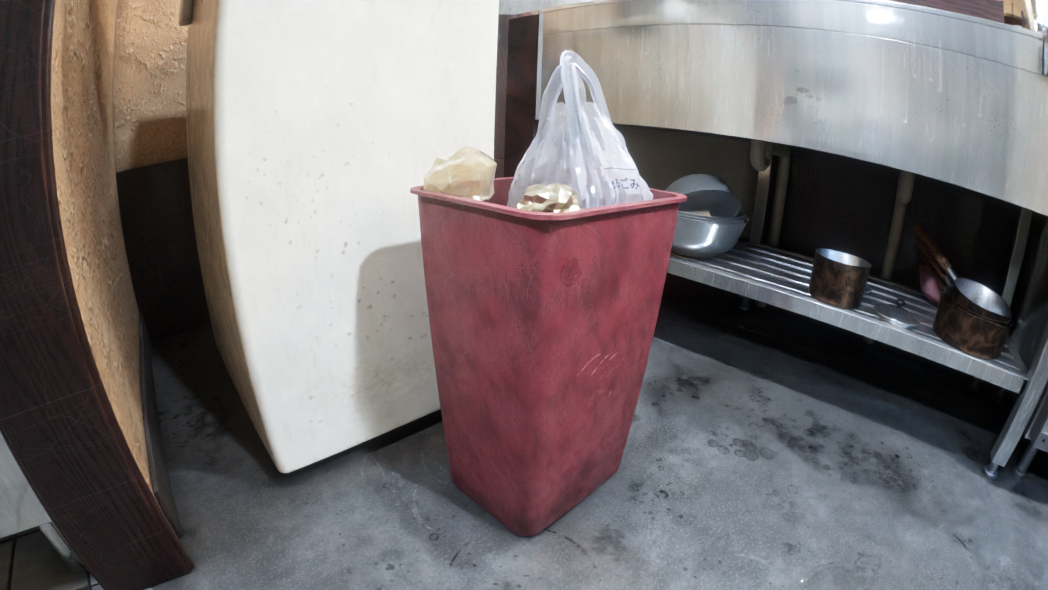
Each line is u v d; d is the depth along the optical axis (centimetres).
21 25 15.9
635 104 94.4
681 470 66.9
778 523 54.1
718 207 108.6
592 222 40.7
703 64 80.3
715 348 107.3
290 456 57.1
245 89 40.4
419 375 70.8
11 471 24.2
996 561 34.6
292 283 51.8
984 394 78.1
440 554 51.1
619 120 98.4
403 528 54.7
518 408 45.8
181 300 99.4
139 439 46.0
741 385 90.9
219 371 86.3
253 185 44.8
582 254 41.1
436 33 54.9
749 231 128.5
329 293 56.0
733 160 120.5
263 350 51.0
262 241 47.5
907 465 60.6
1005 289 69.9
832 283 76.4
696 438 74.6
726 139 118.3
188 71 63.7
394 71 52.8
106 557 31.1
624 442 64.1
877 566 42.6
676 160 120.4
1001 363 52.9
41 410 25.2
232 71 38.6
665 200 47.7
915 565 40.4
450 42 56.9
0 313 21.1
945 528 44.6
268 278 49.3
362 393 63.8
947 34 43.6
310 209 50.9
